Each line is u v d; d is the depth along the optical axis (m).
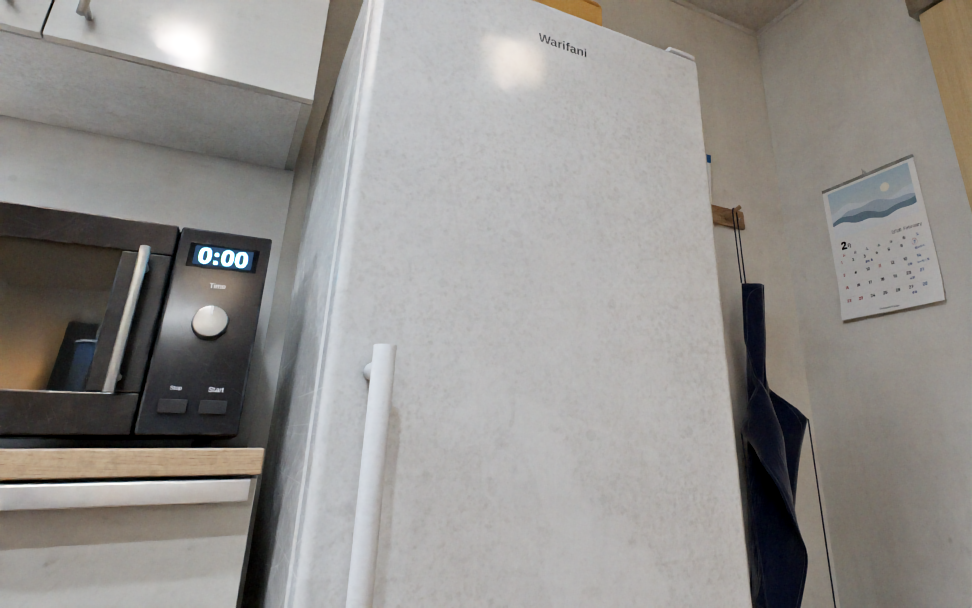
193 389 0.738
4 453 0.603
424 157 0.714
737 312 1.795
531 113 0.815
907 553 1.505
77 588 0.620
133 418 0.702
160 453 0.664
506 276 0.718
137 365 0.718
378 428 0.539
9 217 0.702
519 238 0.744
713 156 1.964
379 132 0.696
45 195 1.049
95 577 0.629
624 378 0.755
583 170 0.829
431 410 0.626
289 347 1.001
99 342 0.707
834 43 1.972
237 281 0.799
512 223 0.746
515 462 0.653
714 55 2.139
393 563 0.565
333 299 0.626
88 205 1.075
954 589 1.401
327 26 1.427
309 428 0.626
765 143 2.123
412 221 0.682
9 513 0.612
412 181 0.697
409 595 0.563
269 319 1.163
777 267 1.947
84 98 1.006
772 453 1.484
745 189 1.991
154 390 0.718
